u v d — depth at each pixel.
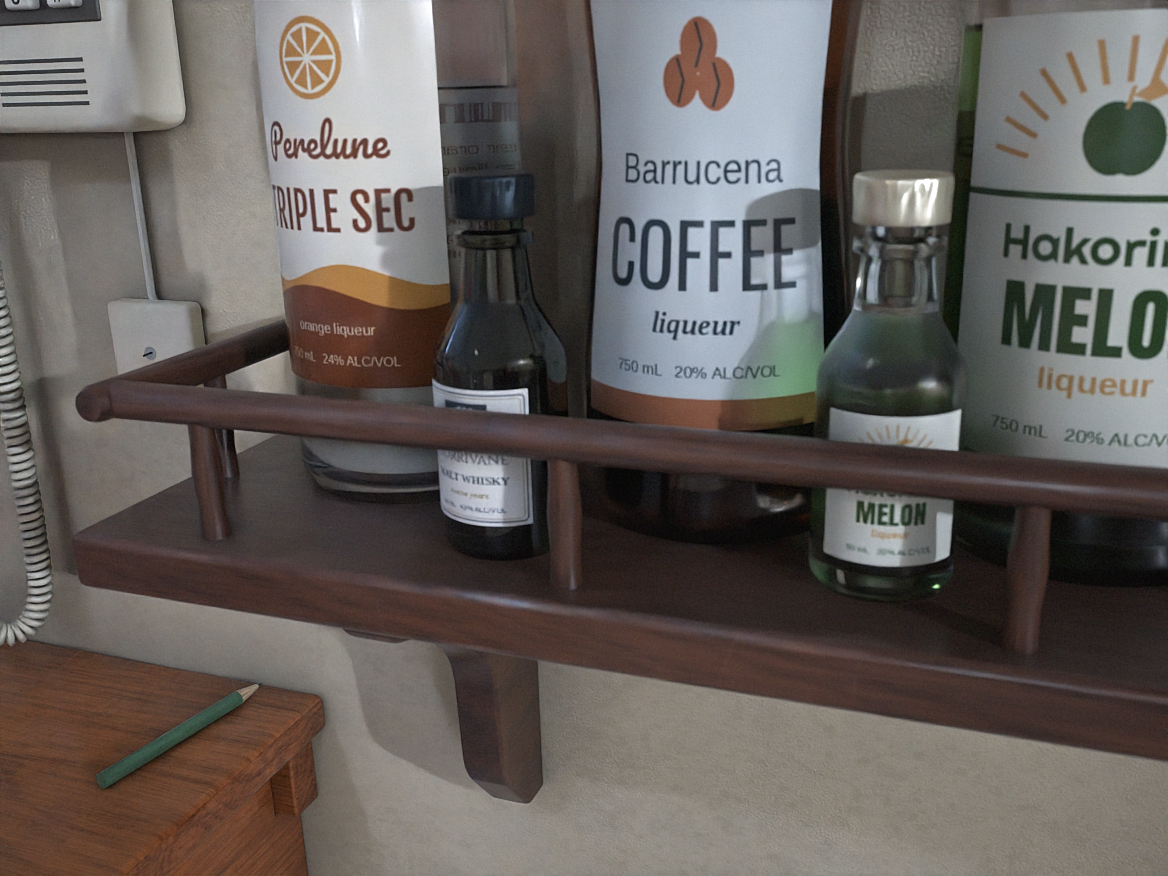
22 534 0.531
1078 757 0.410
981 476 0.245
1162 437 0.269
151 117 0.436
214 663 0.548
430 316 0.333
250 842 0.519
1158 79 0.245
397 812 0.536
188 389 0.319
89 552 0.336
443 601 0.296
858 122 0.371
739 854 0.475
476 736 0.452
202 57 0.449
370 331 0.333
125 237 0.489
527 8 0.398
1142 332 0.261
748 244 0.291
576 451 0.277
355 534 0.332
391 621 0.304
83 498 0.546
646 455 0.271
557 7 0.394
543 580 0.298
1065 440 0.275
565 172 0.411
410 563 0.311
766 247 0.291
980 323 0.285
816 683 0.265
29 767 0.475
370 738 0.528
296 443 0.418
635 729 0.474
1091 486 0.237
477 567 0.307
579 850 0.505
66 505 0.551
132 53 0.423
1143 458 0.270
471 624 0.295
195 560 0.322
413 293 0.330
